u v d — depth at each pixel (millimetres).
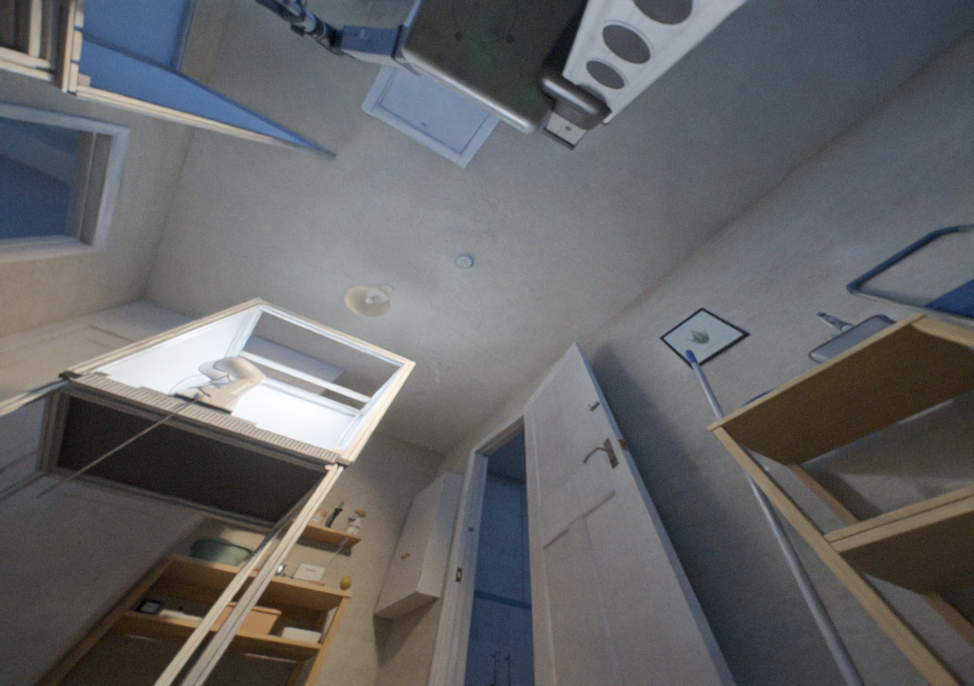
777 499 664
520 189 2060
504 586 2633
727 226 2125
